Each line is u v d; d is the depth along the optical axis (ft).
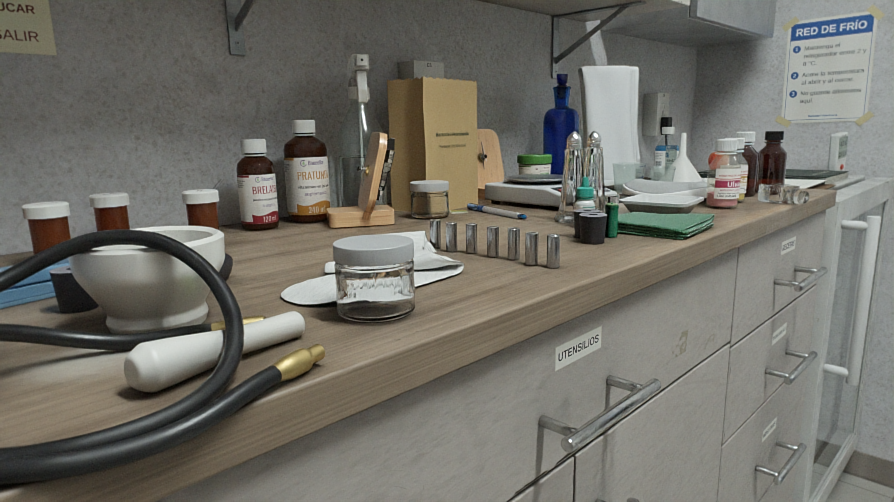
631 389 1.809
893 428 5.437
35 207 1.865
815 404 3.966
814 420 4.013
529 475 1.621
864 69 5.143
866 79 5.145
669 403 2.263
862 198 4.163
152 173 2.477
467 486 1.429
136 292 1.184
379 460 1.208
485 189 3.268
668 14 4.339
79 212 2.305
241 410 0.923
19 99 2.122
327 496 1.123
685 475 2.493
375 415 1.183
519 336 1.426
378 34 3.204
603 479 1.948
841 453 5.099
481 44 3.788
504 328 1.379
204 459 0.889
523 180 3.098
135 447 0.780
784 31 5.519
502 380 1.473
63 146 2.238
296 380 1.015
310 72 2.941
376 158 2.484
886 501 5.324
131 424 0.810
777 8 5.528
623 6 3.909
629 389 1.815
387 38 3.250
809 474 4.138
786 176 4.715
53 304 1.499
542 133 4.380
